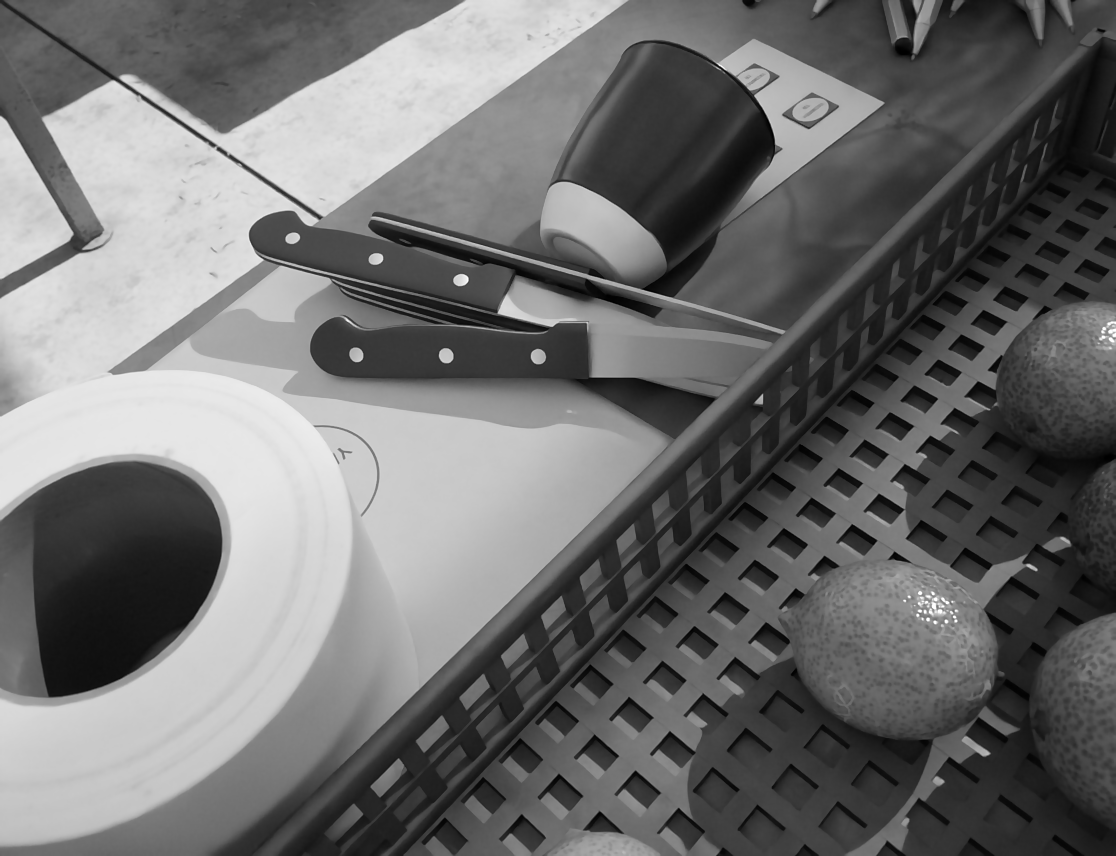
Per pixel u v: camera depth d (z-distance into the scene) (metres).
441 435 0.471
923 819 0.356
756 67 0.603
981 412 0.445
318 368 0.501
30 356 1.671
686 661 0.392
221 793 0.289
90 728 0.289
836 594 0.347
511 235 0.543
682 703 0.382
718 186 0.475
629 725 0.384
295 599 0.307
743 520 0.431
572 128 0.590
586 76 0.617
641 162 0.461
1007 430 0.438
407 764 0.334
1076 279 0.483
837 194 0.538
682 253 0.484
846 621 0.339
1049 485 0.427
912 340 0.471
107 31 2.213
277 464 0.337
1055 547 0.405
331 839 0.350
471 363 0.473
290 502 0.327
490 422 0.472
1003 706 0.376
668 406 0.469
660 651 0.395
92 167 1.943
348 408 0.485
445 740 0.349
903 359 0.472
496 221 0.550
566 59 0.628
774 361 0.390
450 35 2.086
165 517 0.369
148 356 0.517
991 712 0.370
